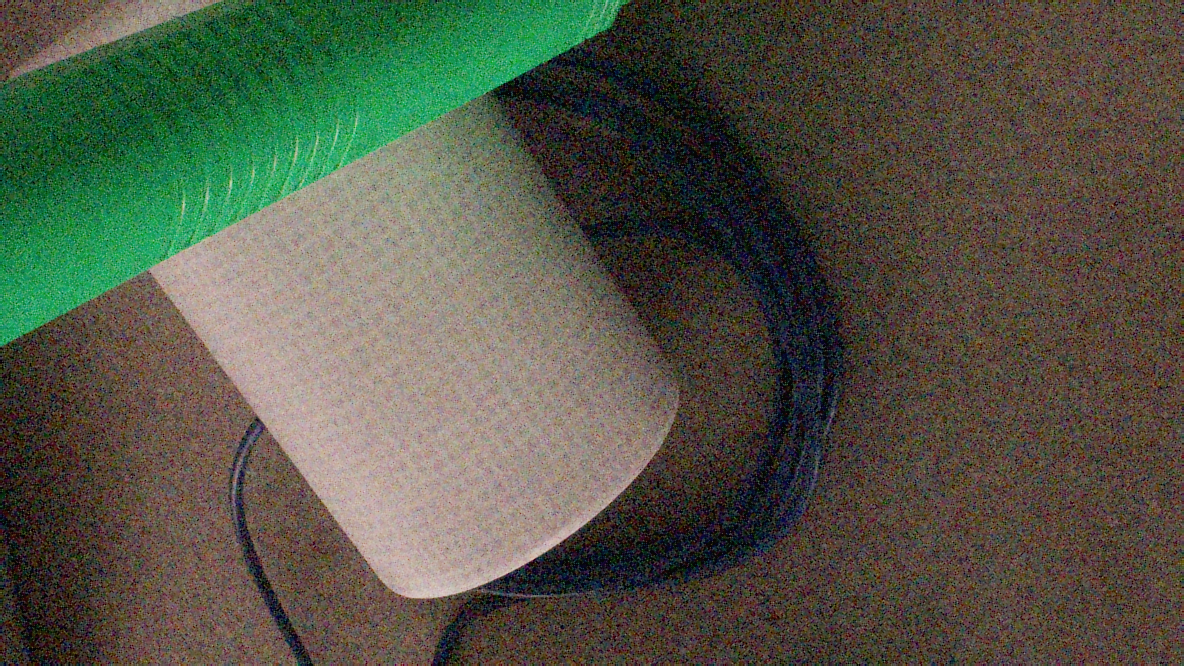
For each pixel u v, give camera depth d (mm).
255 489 283
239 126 121
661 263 224
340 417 189
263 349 187
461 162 186
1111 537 207
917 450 216
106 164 110
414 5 138
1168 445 199
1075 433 204
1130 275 193
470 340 186
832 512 226
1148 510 203
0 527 319
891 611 228
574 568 247
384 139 138
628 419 197
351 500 197
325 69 128
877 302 210
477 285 186
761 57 205
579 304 195
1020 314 201
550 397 191
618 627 254
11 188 104
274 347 186
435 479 190
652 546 240
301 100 125
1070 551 211
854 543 227
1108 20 183
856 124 202
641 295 228
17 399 305
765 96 207
